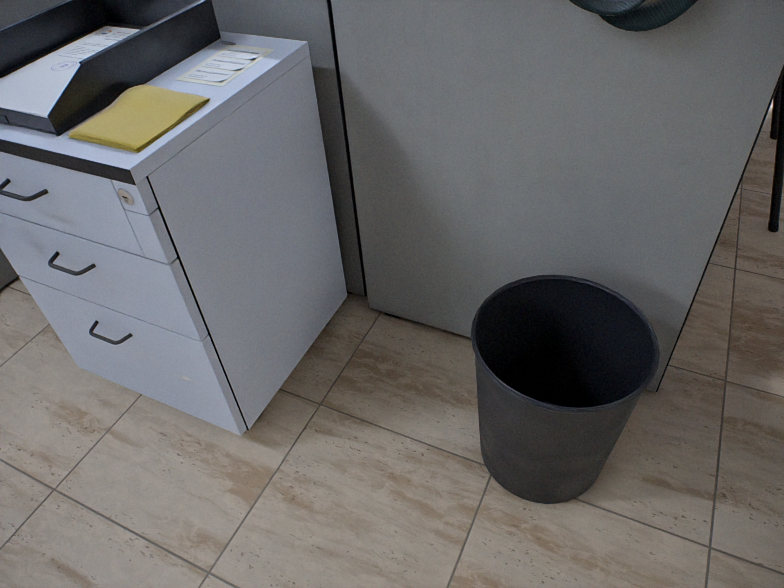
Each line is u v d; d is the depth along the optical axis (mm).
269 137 916
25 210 868
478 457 1077
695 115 782
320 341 1308
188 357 950
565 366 1077
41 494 1074
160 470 1097
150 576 955
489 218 1044
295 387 1219
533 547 952
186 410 1104
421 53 896
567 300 987
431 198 1071
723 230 1499
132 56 829
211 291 883
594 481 1013
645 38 749
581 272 1033
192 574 953
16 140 758
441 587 916
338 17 917
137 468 1102
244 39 967
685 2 683
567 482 940
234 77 856
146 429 1165
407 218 1128
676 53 744
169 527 1014
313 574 942
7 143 763
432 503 1018
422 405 1168
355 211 1224
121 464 1111
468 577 924
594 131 858
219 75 863
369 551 964
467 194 1031
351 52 947
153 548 988
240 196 888
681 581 899
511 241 1056
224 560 967
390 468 1072
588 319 990
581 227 973
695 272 935
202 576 950
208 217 834
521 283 963
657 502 993
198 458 1111
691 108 779
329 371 1245
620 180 890
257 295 998
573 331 1021
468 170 997
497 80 872
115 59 805
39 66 919
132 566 968
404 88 948
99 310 983
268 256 998
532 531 971
